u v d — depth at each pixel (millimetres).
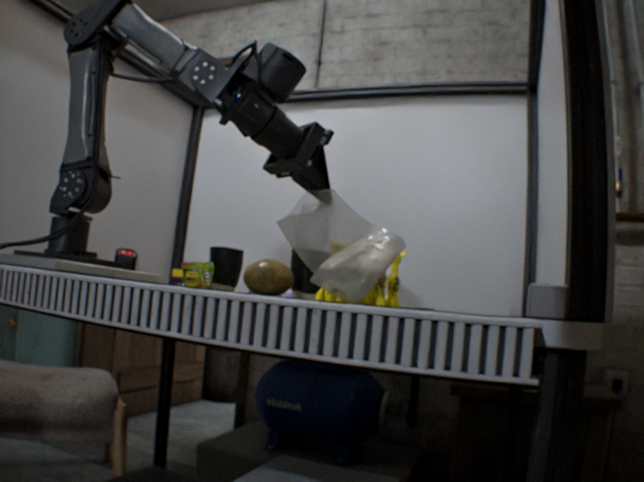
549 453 354
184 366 3367
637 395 1586
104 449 2037
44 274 514
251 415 2099
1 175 1006
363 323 378
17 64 1014
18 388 1534
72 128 708
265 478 847
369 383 1625
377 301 726
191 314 438
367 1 2195
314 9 2287
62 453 2026
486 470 1736
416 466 1629
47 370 1763
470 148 1347
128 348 2826
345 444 1601
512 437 1158
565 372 360
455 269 1317
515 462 1600
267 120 681
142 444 2372
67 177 685
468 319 349
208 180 1650
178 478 1440
